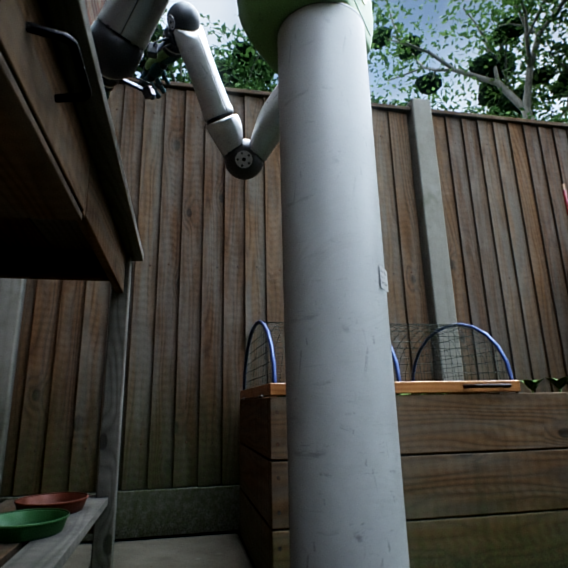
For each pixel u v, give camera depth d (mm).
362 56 754
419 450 1205
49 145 540
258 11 772
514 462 1244
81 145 692
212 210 2006
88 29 534
